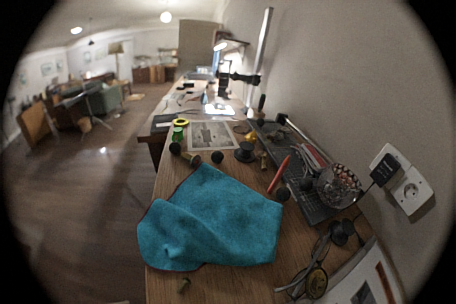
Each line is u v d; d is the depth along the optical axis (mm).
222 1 2052
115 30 2812
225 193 225
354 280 105
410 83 107
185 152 301
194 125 435
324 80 380
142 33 3394
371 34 155
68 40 1786
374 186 234
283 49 570
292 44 496
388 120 190
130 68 4259
